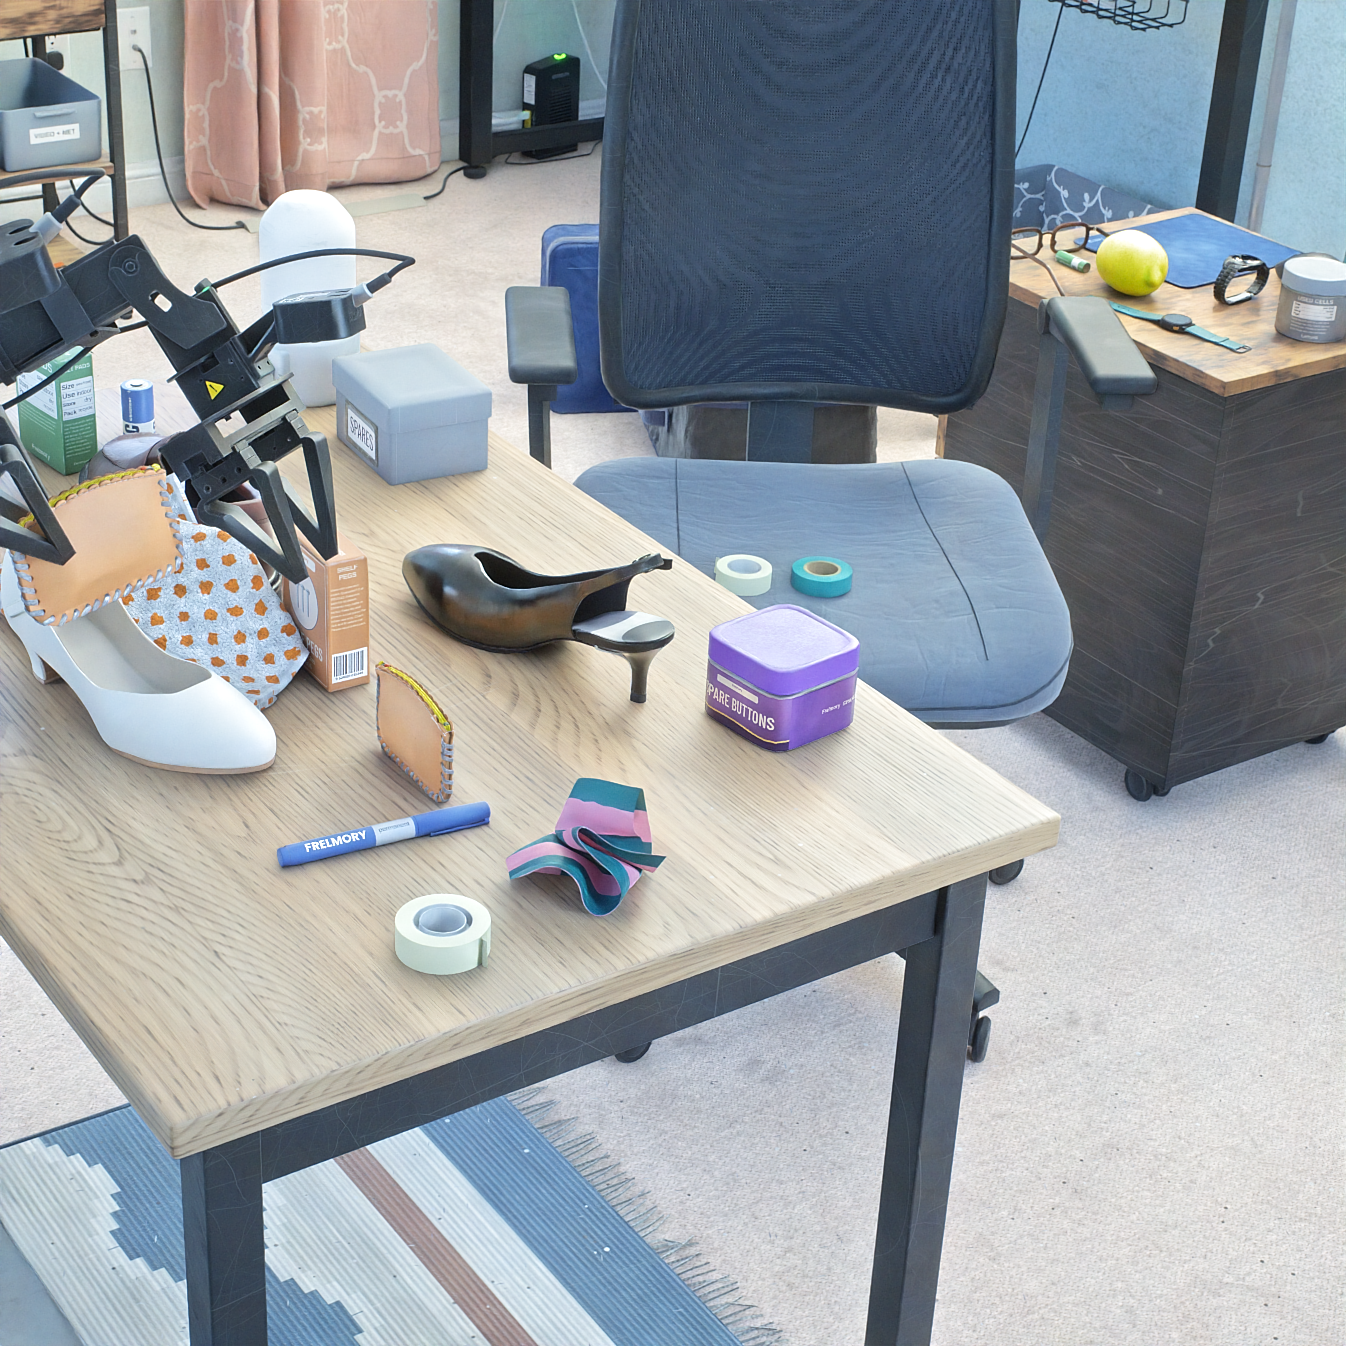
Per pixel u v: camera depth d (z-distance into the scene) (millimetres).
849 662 1717
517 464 2108
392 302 4560
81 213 4893
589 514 2029
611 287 2677
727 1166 2503
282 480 1658
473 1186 2452
